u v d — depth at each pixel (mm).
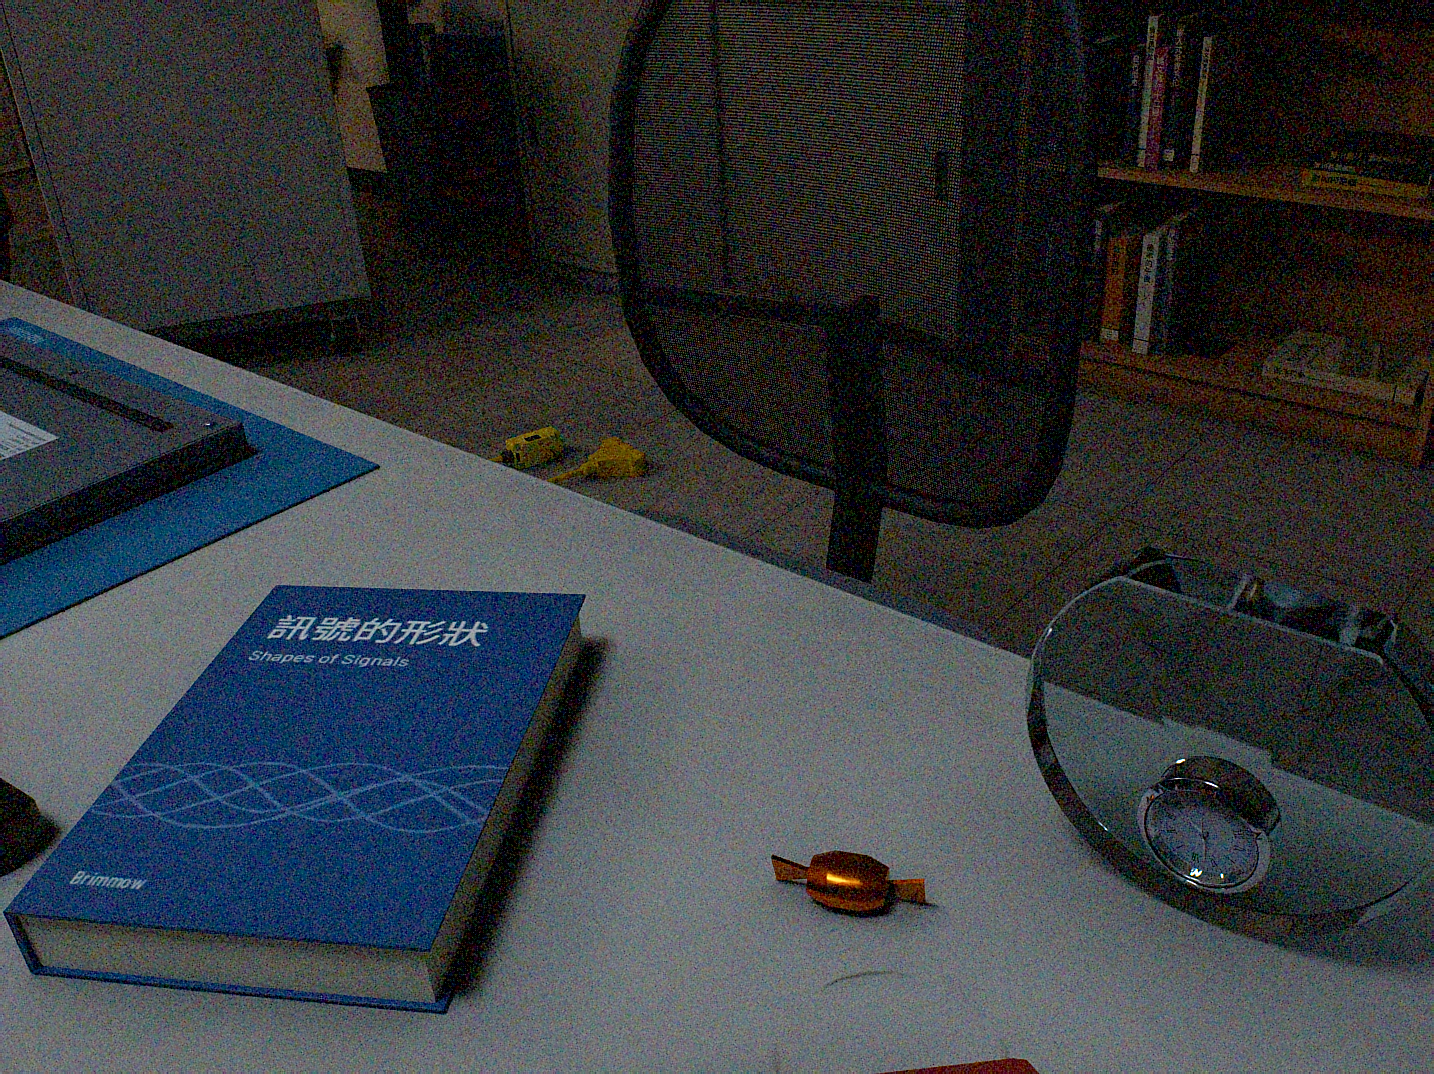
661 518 1183
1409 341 2367
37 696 484
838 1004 337
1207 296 2529
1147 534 2022
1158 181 2265
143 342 842
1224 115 2274
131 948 350
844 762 424
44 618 533
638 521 581
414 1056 329
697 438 2437
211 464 647
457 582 542
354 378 2820
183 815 380
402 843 365
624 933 363
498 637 457
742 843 393
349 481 635
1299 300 2471
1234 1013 326
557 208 3227
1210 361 2399
